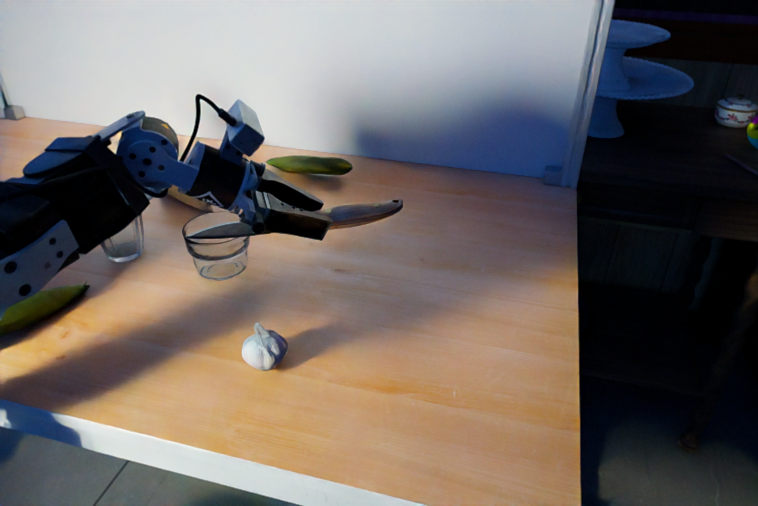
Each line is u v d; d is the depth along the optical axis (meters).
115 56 1.234
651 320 1.658
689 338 1.594
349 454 0.579
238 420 0.614
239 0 1.101
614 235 1.806
